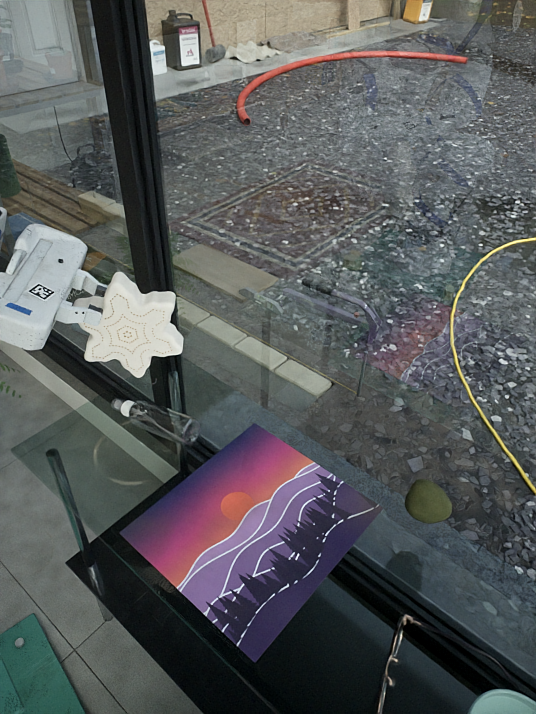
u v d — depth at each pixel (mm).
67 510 1023
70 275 667
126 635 1280
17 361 1997
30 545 1451
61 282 648
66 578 1383
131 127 991
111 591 1112
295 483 880
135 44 913
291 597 737
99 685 1201
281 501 853
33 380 1939
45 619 1306
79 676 1214
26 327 576
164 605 1092
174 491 864
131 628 1057
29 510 1532
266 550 789
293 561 777
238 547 792
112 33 897
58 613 1317
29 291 613
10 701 758
